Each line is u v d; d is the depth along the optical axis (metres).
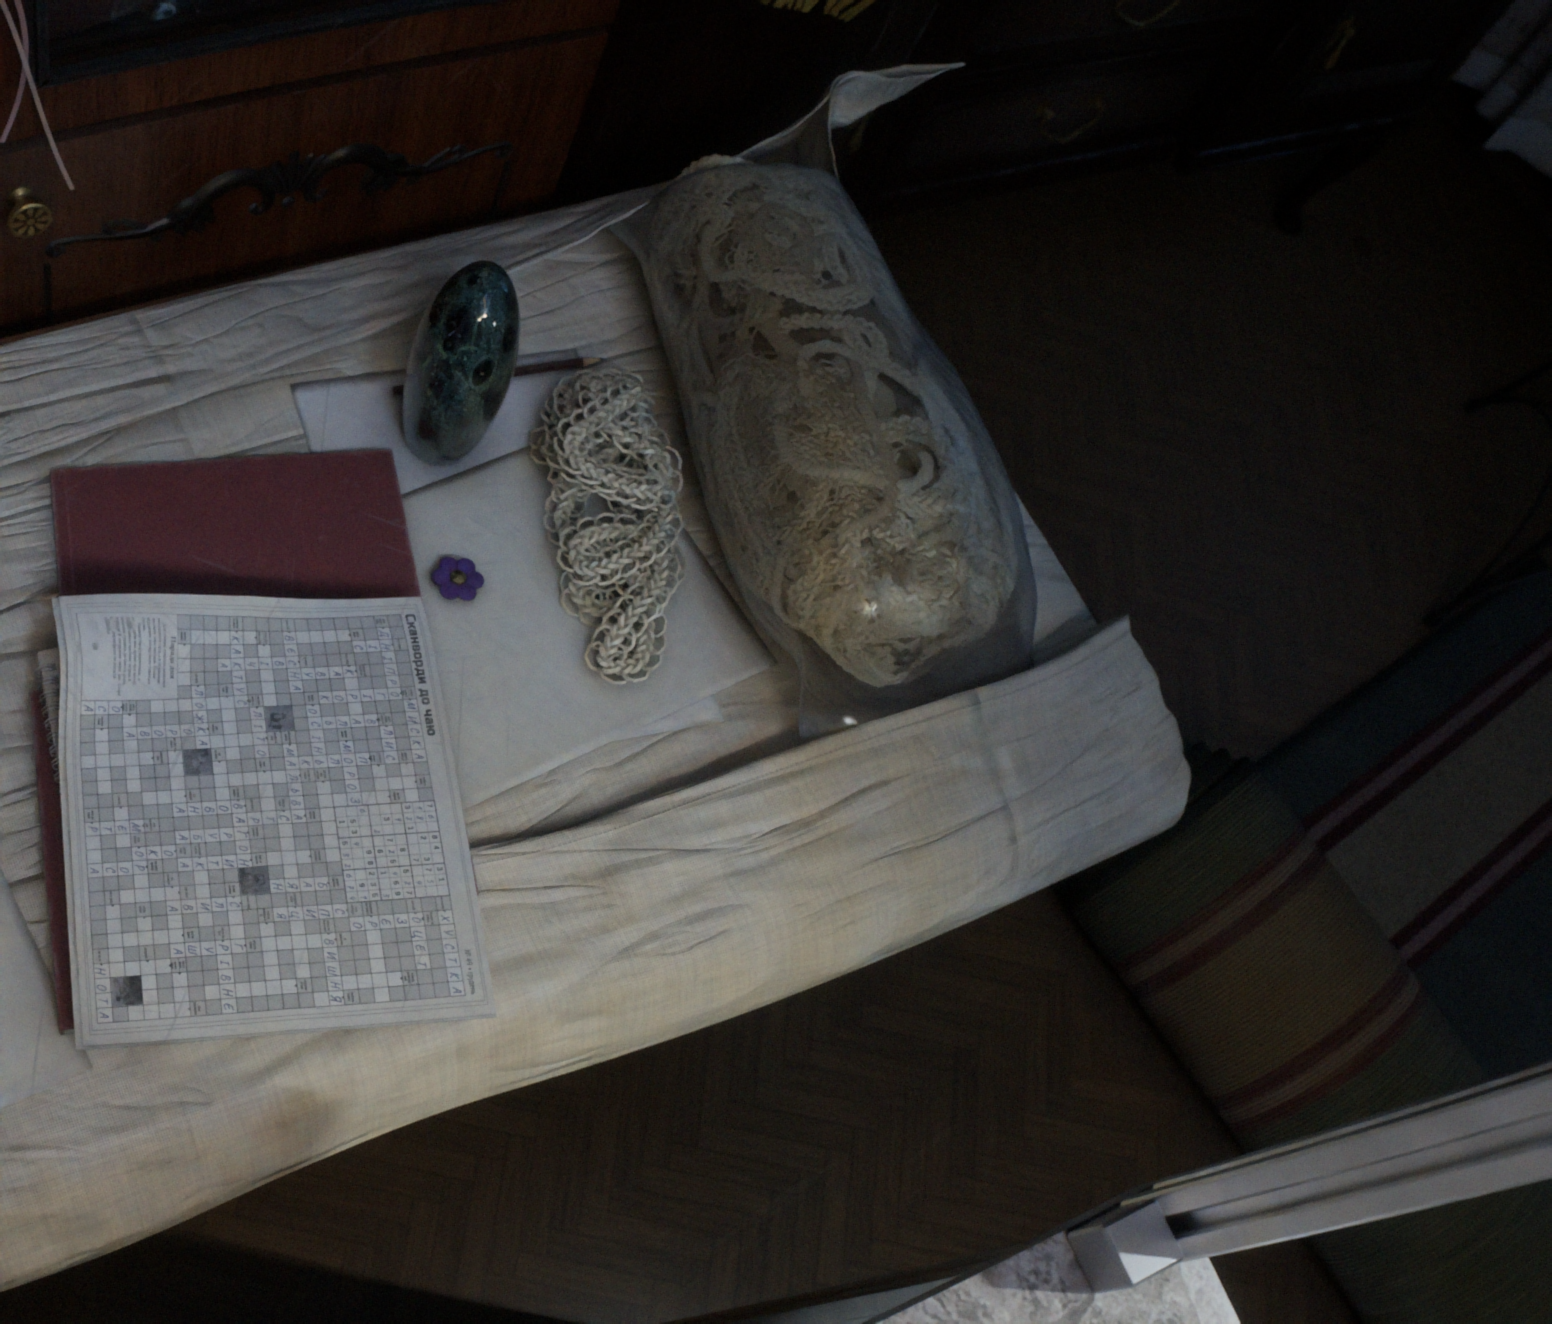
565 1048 0.859
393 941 0.821
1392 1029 1.176
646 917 0.862
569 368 1.037
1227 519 1.648
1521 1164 0.388
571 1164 1.301
